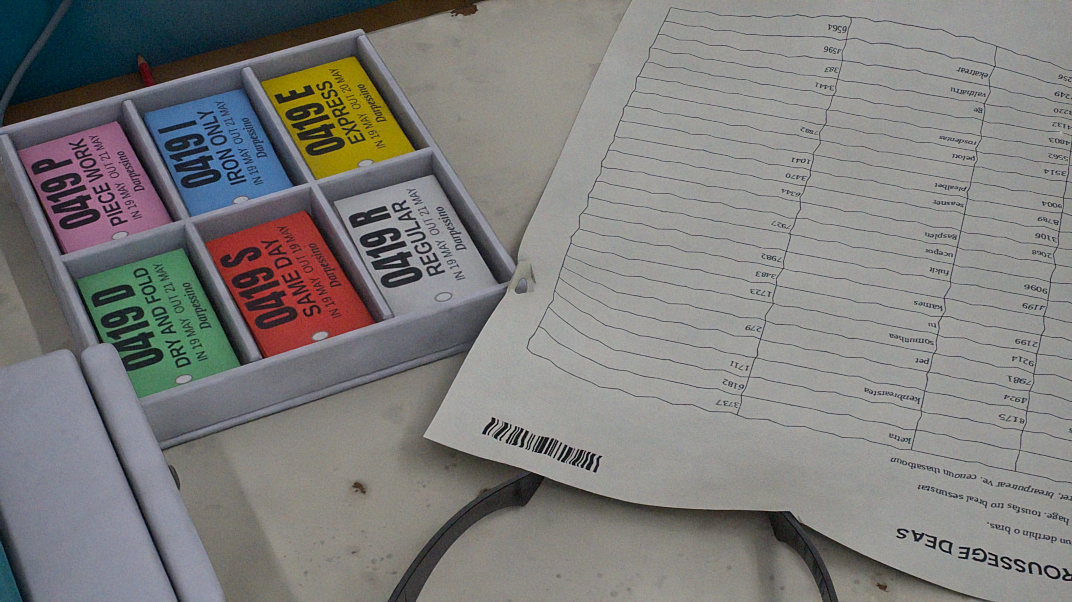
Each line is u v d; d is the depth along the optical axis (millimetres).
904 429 664
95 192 723
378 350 673
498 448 646
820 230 729
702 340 692
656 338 693
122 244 696
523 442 651
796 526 615
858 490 644
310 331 676
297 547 635
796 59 793
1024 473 651
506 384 668
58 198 721
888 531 631
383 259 698
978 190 742
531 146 762
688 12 815
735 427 665
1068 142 760
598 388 677
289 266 697
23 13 1549
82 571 459
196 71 1600
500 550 633
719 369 683
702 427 666
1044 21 792
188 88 757
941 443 660
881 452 657
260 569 629
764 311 702
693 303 704
